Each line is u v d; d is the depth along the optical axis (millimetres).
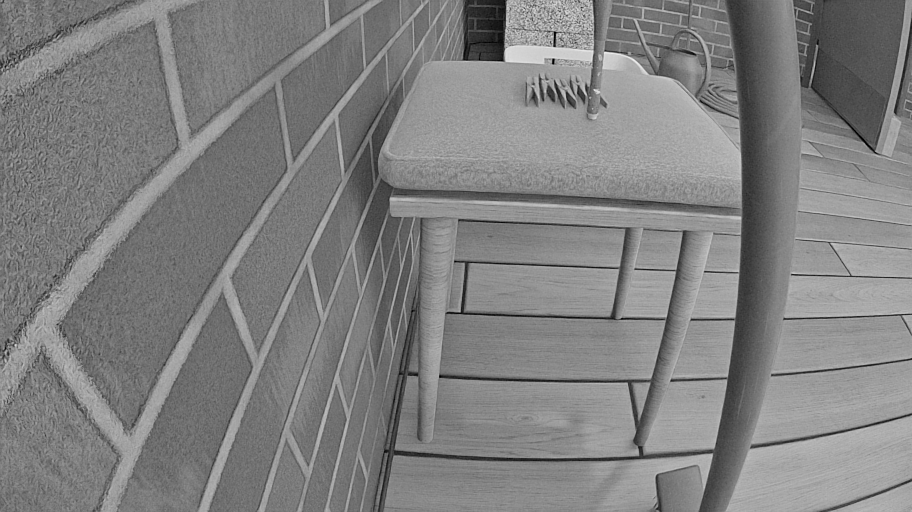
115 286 150
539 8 1815
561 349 824
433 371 597
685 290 501
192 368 203
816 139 1642
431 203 447
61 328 119
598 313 891
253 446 264
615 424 698
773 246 154
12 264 98
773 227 150
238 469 242
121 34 135
